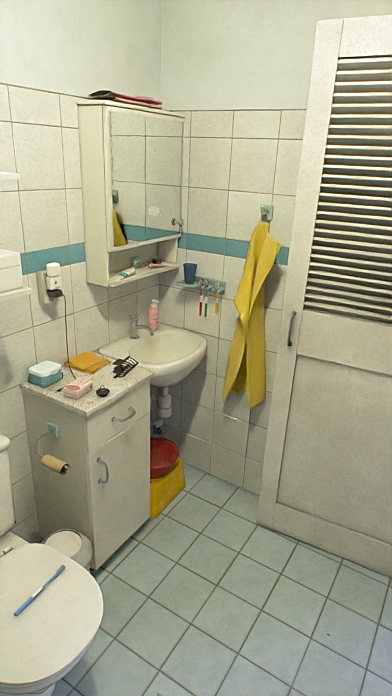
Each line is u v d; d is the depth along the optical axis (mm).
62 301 1761
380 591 1867
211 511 2248
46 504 1859
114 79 1725
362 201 1509
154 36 1851
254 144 1809
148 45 1835
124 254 1996
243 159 1852
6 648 1164
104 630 1667
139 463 1905
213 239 2041
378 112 1410
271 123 1749
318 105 1464
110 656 1582
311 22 1579
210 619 1724
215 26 1755
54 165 1577
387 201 1467
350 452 1828
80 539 1681
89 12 1558
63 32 1491
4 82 1362
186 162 1993
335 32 1378
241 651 1617
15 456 1747
